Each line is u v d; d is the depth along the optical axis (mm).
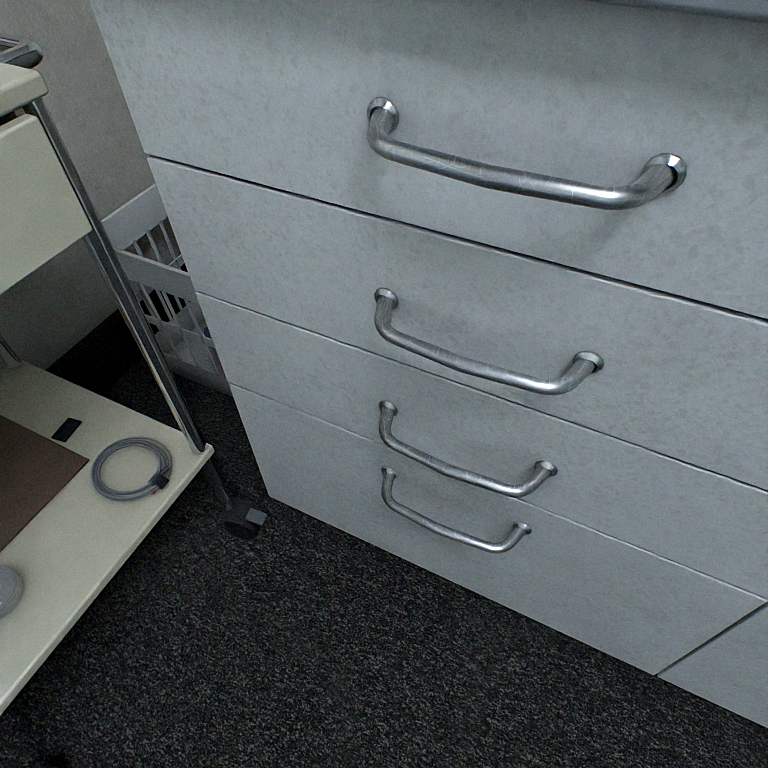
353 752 782
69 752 786
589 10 246
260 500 1044
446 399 493
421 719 808
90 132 1009
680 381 365
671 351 352
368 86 318
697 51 239
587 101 272
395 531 752
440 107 307
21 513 744
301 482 779
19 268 444
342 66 316
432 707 817
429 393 498
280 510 1030
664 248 307
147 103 404
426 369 476
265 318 531
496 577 710
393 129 327
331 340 509
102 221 1026
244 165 404
